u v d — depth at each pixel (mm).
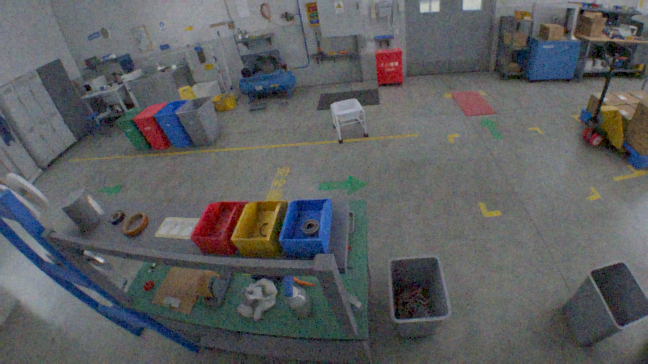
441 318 1056
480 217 1987
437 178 2442
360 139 3170
